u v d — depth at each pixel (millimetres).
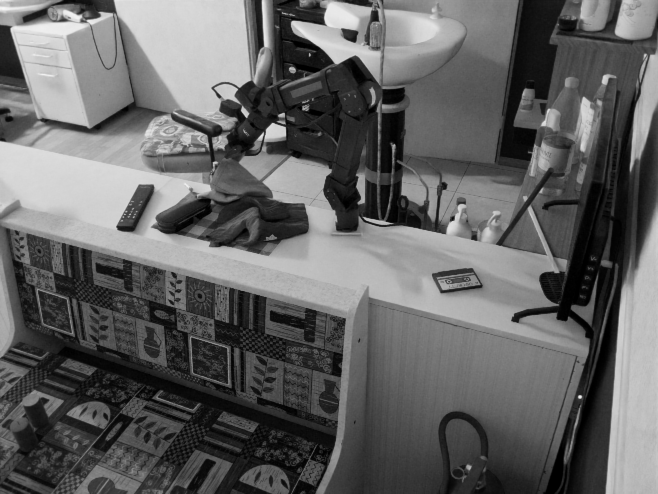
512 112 3386
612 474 878
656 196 1141
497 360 1398
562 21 1654
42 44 3653
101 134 3986
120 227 1665
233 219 1683
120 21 3973
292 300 1421
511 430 1500
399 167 2866
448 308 1405
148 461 1496
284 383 1535
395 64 2330
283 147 3790
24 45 3768
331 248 1597
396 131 2740
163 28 3861
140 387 1690
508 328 1350
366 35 2424
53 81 3826
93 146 3853
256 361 1542
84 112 3863
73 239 1618
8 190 1866
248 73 3774
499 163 3555
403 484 1785
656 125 1383
